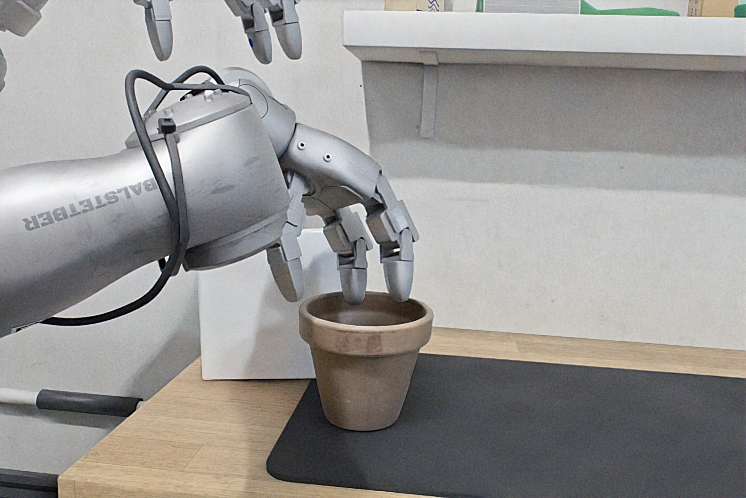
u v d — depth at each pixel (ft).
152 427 1.736
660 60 2.238
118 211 0.830
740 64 2.253
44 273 0.811
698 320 2.654
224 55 2.709
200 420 1.790
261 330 2.054
